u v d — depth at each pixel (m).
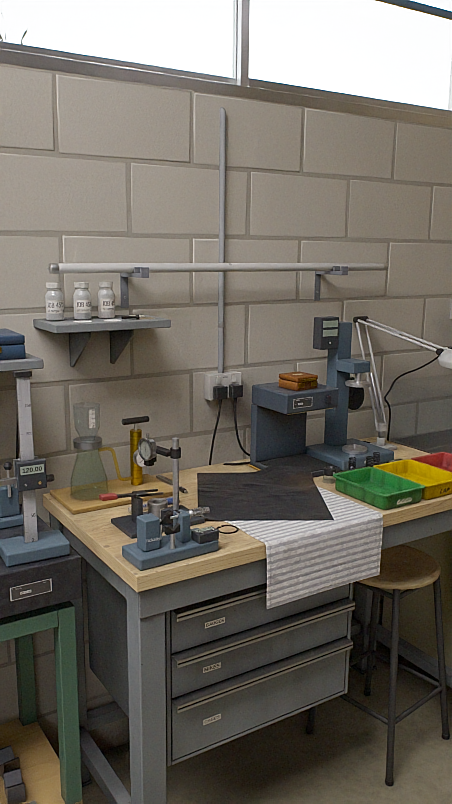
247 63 2.131
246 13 2.099
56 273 1.834
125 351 2.060
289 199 2.263
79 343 1.899
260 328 2.297
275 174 2.218
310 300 2.385
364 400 2.602
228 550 1.619
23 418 1.513
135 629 1.551
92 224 1.938
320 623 1.862
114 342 2.001
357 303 2.495
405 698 2.568
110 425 2.079
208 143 2.075
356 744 2.326
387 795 2.109
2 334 1.676
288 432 2.278
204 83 2.040
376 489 2.035
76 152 1.877
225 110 2.075
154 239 2.043
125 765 2.222
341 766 2.226
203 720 1.711
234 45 2.136
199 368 2.204
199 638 1.658
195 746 1.713
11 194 1.811
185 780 2.161
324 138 2.290
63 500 1.890
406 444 2.582
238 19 2.106
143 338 2.082
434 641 2.586
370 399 2.617
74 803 1.707
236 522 1.780
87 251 1.944
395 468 2.152
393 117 2.432
